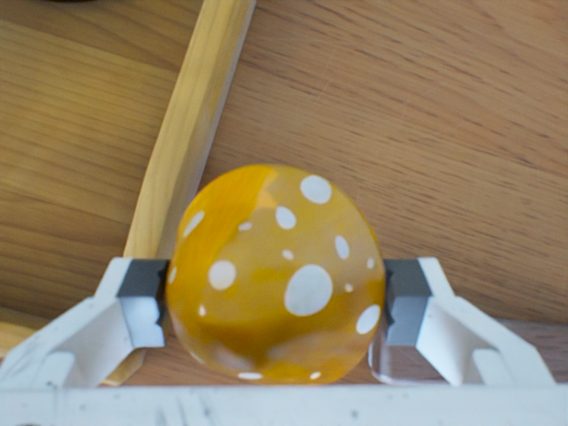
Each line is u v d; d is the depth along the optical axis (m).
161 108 0.191
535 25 0.230
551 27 0.231
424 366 0.166
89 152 0.185
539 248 0.211
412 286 0.110
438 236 0.206
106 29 0.193
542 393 0.076
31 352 0.090
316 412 0.072
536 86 0.224
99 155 0.185
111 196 0.183
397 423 0.070
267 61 0.210
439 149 0.213
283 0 0.215
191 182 0.174
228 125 0.203
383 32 0.219
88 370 0.103
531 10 0.231
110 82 0.190
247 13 0.194
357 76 0.214
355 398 0.075
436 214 0.208
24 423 0.069
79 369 0.092
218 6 0.157
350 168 0.206
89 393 0.075
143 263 0.116
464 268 0.205
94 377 0.105
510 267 0.208
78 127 0.186
